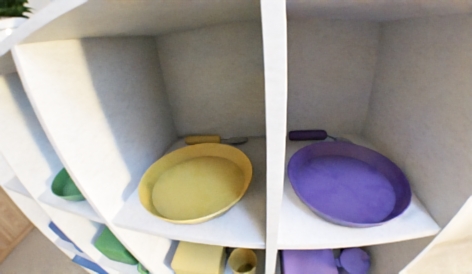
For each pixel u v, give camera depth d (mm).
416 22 233
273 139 148
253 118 513
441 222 196
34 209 474
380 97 386
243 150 472
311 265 384
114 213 294
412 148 281
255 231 259
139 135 385
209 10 239
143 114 400
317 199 295
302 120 496
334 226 247
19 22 279
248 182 327
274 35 110
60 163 408
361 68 403
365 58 390
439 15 181
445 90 198
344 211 264
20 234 1043
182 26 351
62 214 394
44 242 1077
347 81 426
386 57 343
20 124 298
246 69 448
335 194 299
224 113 516
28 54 147
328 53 400
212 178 374
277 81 125
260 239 245
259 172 386
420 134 260
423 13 194
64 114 207
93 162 258
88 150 250
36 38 141
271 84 126
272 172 165
